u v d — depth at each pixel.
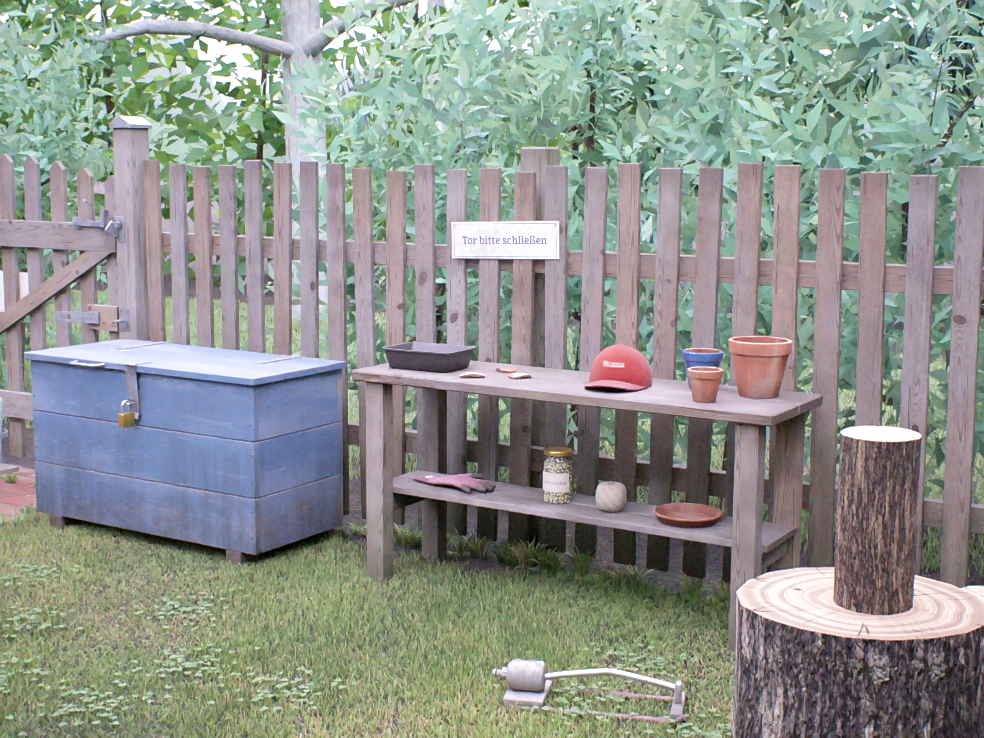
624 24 4.559
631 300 3.929
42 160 6.360
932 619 2.337
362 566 4.116
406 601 3.832
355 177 4.397
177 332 4.895
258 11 10.290
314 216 4.505
